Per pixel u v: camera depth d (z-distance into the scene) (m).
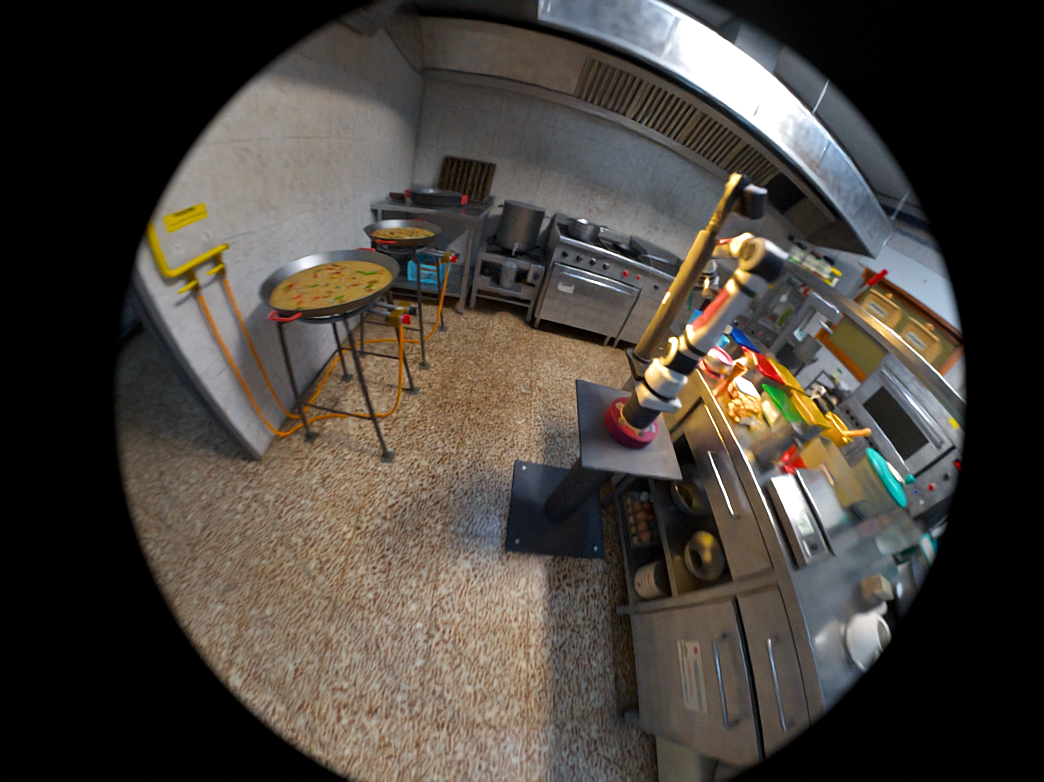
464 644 0.780
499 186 2.068
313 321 0.736
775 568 0.411
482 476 1.331
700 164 1.746
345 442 1.209
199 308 0.520
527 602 0.961
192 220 0.382
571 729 0.605
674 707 0.472
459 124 1.631
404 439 1.339
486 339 2.128
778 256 0.330
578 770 0.480
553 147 1.817
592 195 2.128
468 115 1.581
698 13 0.777
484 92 1.445
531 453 1.511
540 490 1.350
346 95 0.757
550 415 1.750
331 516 0.948
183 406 0.893
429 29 0.872
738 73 0.694
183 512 0.610
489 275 2.292
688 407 0.861
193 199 0.355
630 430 0.744
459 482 1.272
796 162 0.971
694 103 1.217
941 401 0.302
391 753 0.408
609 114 1.519
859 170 1.333
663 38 0.646
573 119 1.630
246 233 0.632
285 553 0.760
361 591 0.795
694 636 0.545
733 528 0.567
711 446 0.722
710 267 0.625
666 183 1.981
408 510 1.097
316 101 0.621
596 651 0.857
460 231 2.366
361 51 0.639
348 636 0.659
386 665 0.636
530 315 2.444
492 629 0.849
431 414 1.500
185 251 0.400
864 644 0.208
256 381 0.899
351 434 1.251
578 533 1.233
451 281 2.274
